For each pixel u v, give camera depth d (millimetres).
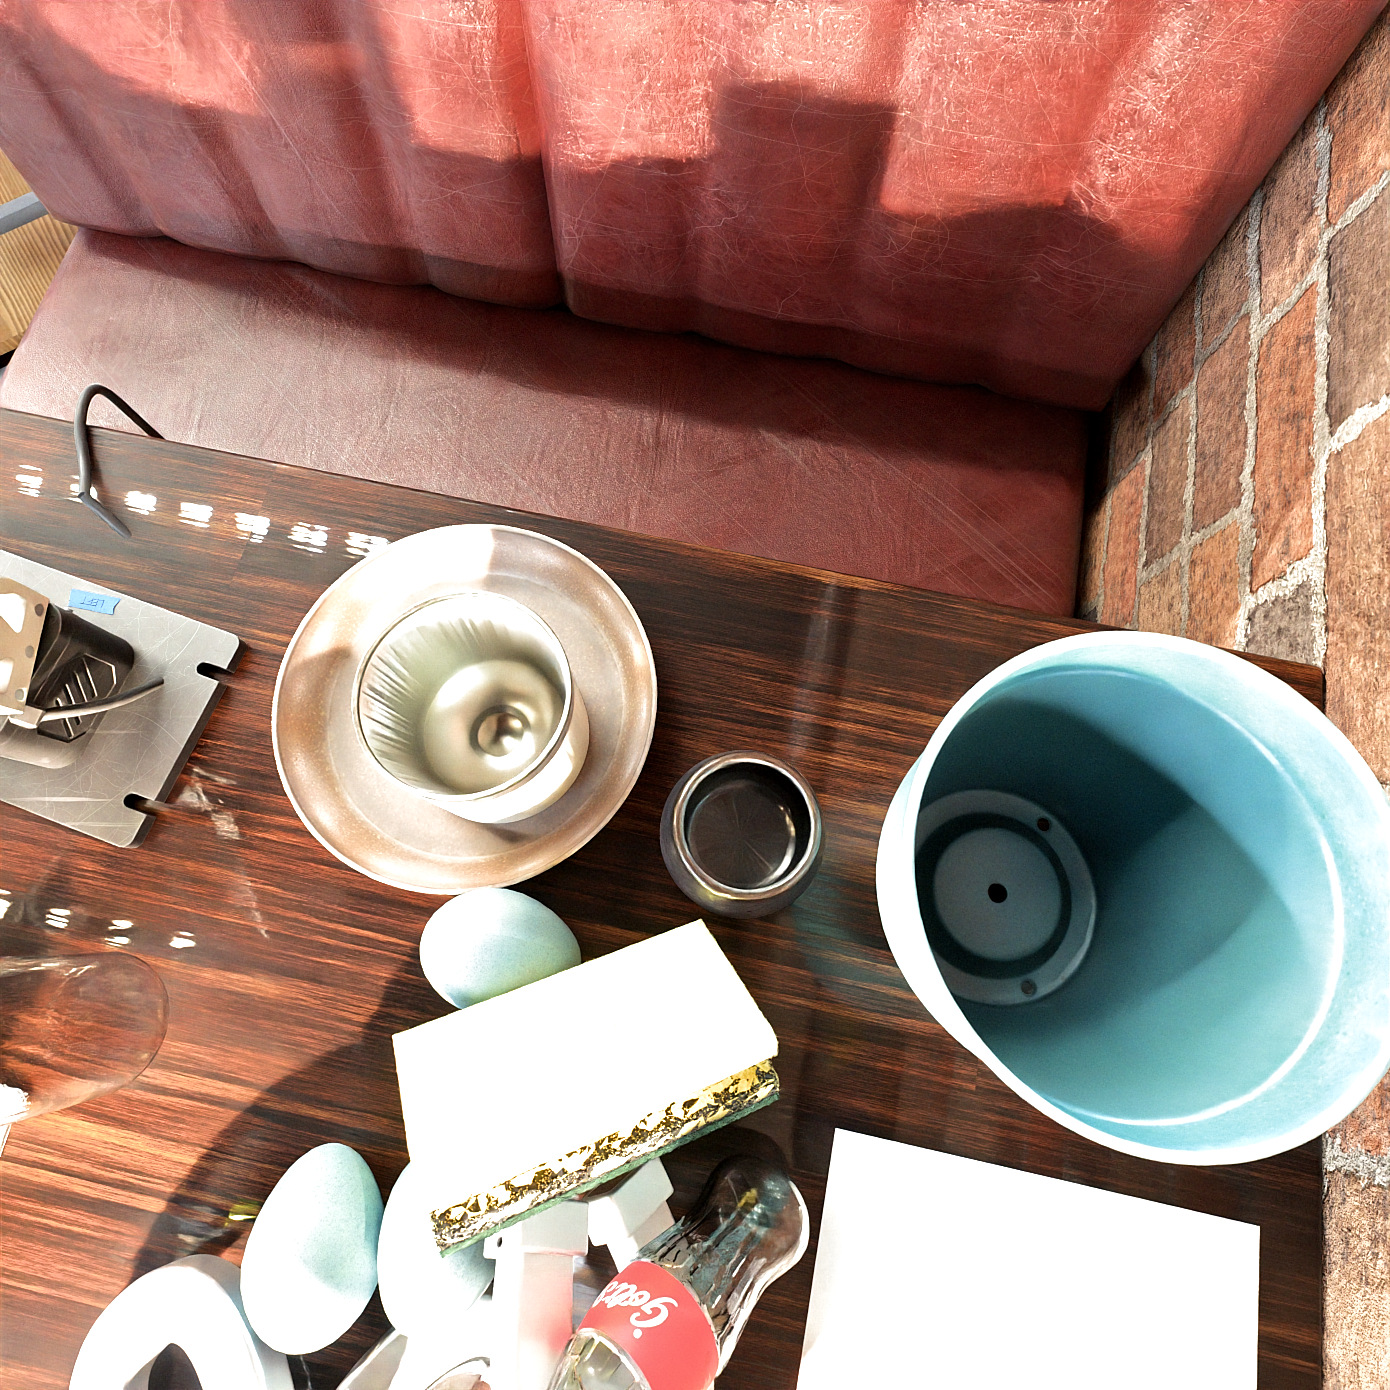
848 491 855
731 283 794
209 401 879
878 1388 385
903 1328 392
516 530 474
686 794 393
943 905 433
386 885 447
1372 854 301
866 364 852
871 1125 416
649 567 500
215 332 901
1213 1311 394
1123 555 795
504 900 400
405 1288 341
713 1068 343
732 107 647
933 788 429
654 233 761
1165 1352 390
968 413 877
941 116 620
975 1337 391
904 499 851
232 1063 423
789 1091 420
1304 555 529
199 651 474
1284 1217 406
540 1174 333
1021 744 413
